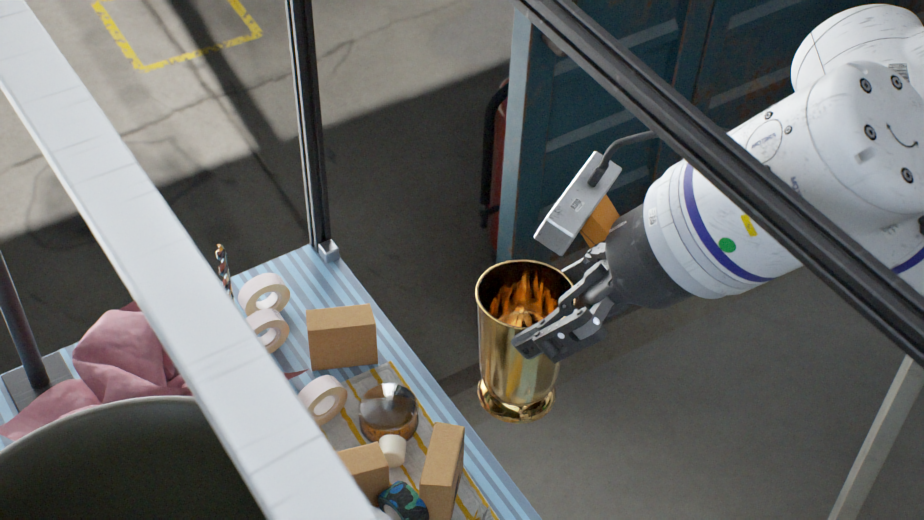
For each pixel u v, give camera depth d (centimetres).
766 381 226.8
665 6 183.6
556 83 180.0
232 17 299.1
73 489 97.9
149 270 58.2
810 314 238.4
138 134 268.9
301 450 51.5
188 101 277.1
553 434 217.2
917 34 87.7
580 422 219.2
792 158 71.7
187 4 302.0
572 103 187.2
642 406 222.0
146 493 101.5
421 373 129.1
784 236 64.9
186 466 99.8
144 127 270.5
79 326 231.5
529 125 181.2
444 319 234.8
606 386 224.9
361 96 280.2
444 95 281.3
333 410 123.9
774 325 236.2
